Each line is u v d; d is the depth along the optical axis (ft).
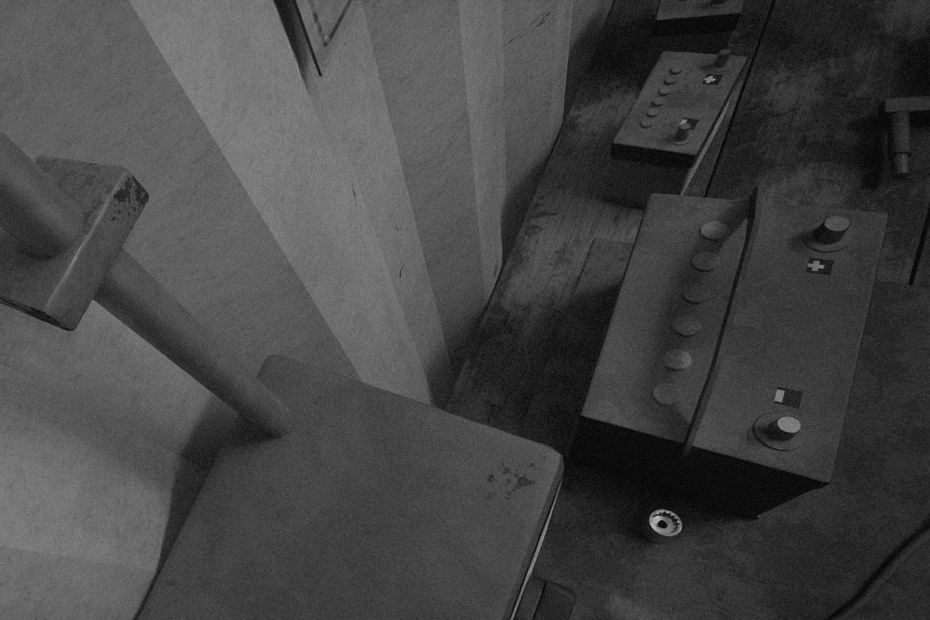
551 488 0.848
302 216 1.130
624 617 2.079
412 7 1.387
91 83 0.717
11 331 0.823
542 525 0.845
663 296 1.849
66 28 0.660
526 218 2.843
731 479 1.762
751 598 1.953
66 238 0.533
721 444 1.636
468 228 2.211
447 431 0.933
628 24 3.014
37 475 0.845
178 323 0.702
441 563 0.862
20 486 0.809
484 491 0.875
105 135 0.775
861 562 1.873
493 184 2.227
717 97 2.260
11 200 0.482
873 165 2.295
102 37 0.684
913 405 1.963
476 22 1.578
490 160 2.094
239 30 0.832
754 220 1.683
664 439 1.708
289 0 1.072
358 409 1.013
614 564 2.151
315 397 1.058
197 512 1.072
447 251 2.263
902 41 2.422
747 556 1.999
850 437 2.002
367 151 1.562
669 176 2.368
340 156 1.314
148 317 0.661
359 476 0.967
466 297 2.623
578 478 2.308
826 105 2.454
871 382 2.034
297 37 1.064
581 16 2.962
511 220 3.213
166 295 0.681
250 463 1.064
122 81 0.733
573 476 2.319
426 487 0.914
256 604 0.959
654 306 1.849
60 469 0.894
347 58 1.339
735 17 2.376
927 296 2.058
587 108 2.930
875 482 1.931
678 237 1.897
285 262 1.137
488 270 2.598
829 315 1.643
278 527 0.993
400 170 1.783
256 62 0.883
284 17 0.965
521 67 2.369
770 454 1.581
